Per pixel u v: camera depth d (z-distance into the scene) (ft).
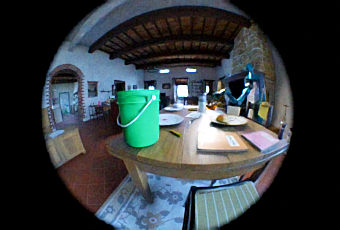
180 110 3.228
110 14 3.098
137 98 0.780
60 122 6.781
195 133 1.266
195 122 1.793
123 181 2.205
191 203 0.778
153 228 0.612
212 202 0.623
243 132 1.067
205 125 1.581
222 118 1.520
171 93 27.211
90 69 8.907
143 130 0.875
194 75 24.287
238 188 0.667
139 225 0.642
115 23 4.869
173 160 0.713
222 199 0.610
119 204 1.197
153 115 0.928
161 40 9.627
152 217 0.994
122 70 17.148
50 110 2.946
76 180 1.189
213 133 1.135
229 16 2.699
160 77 26.920
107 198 1.253
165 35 9.415
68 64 4.546
